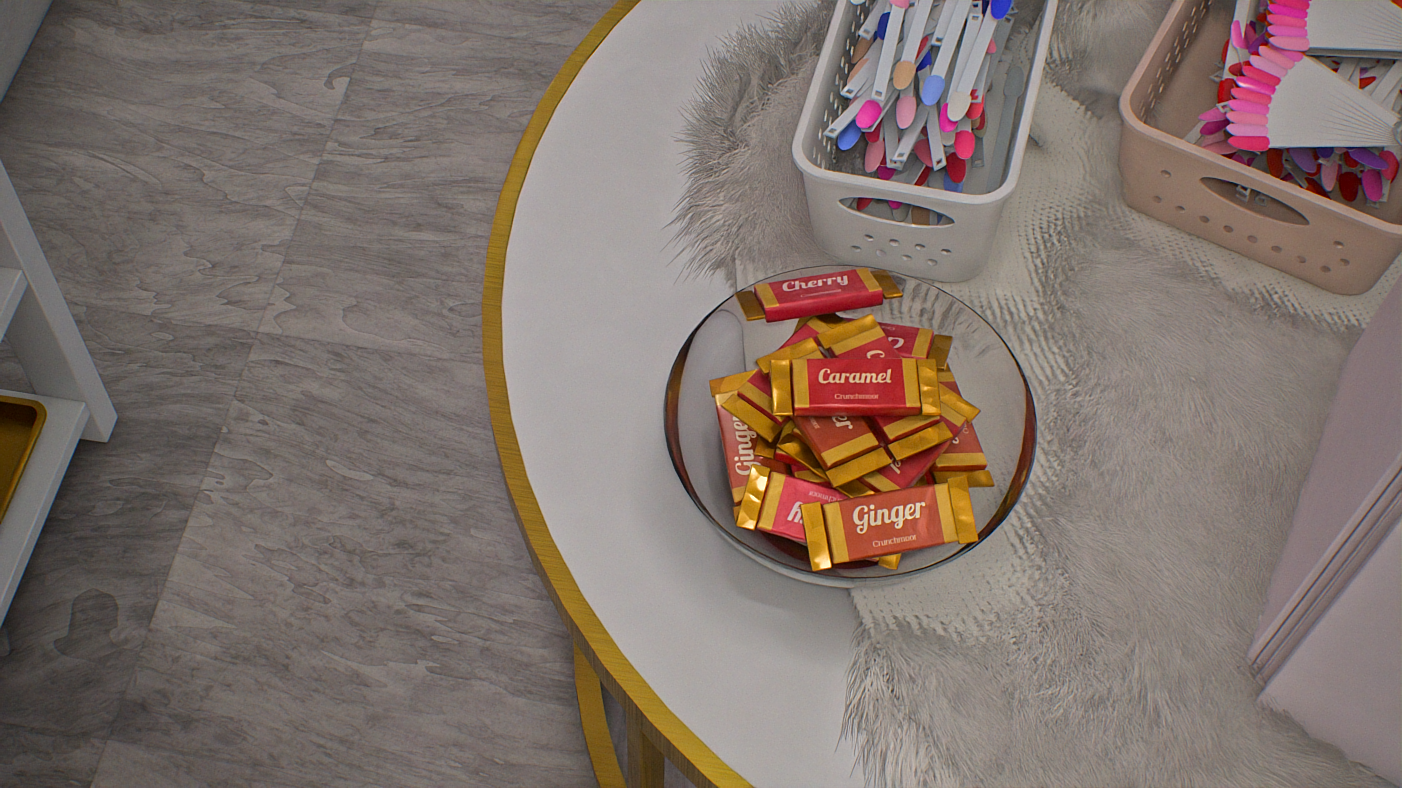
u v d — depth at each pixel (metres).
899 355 1.039
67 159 1.837
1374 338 1.011
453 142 1.862
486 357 1.111
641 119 1.222
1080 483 1.052
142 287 1.751
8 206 1.391
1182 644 0.981
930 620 1.013
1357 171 1.160
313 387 1.693
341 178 1.832
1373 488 0.825
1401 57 1.141
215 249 1.779
